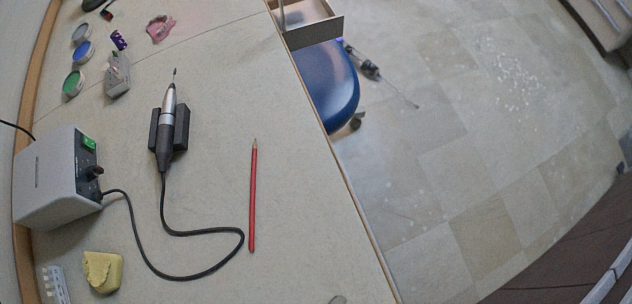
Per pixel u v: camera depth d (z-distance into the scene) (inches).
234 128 18.13
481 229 45.70
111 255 14.29
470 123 53.06
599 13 54.54
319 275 14.95
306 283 14.80
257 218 16.12
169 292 14.48
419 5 64.93
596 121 53.24
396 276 43.59
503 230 45.37
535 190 47.73
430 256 44.52
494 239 44.90
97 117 18.80
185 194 16.63
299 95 18.89
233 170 17.15
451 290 42.21
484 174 49.29
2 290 10.02
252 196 16.30
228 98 18.93
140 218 16.06
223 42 20.77
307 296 14.54
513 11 66.01
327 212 16.19
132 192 16.67
